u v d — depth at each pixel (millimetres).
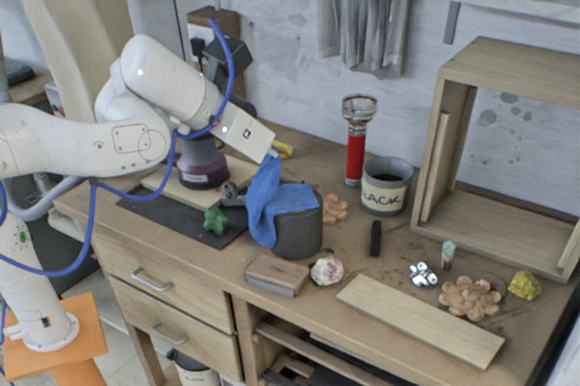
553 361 1028
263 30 1266
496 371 840
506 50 889
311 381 1252
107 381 1908
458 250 1047
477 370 841
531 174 1132
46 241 1971
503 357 859
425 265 1016
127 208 1142
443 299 939
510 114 1074
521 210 1113
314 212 958
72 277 2148
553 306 939
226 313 1110
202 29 1238
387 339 887
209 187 1157
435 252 1043
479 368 839
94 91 1311
